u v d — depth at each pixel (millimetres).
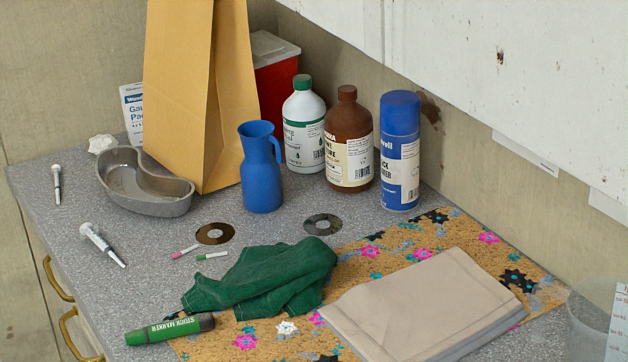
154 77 1589
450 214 1462
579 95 726
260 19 1852
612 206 1165
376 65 1584
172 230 1470
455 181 1478
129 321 1278
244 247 1418
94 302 1319
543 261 1336
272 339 1226
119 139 1749
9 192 1731
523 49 768
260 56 1623
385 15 944
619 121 696
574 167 758
